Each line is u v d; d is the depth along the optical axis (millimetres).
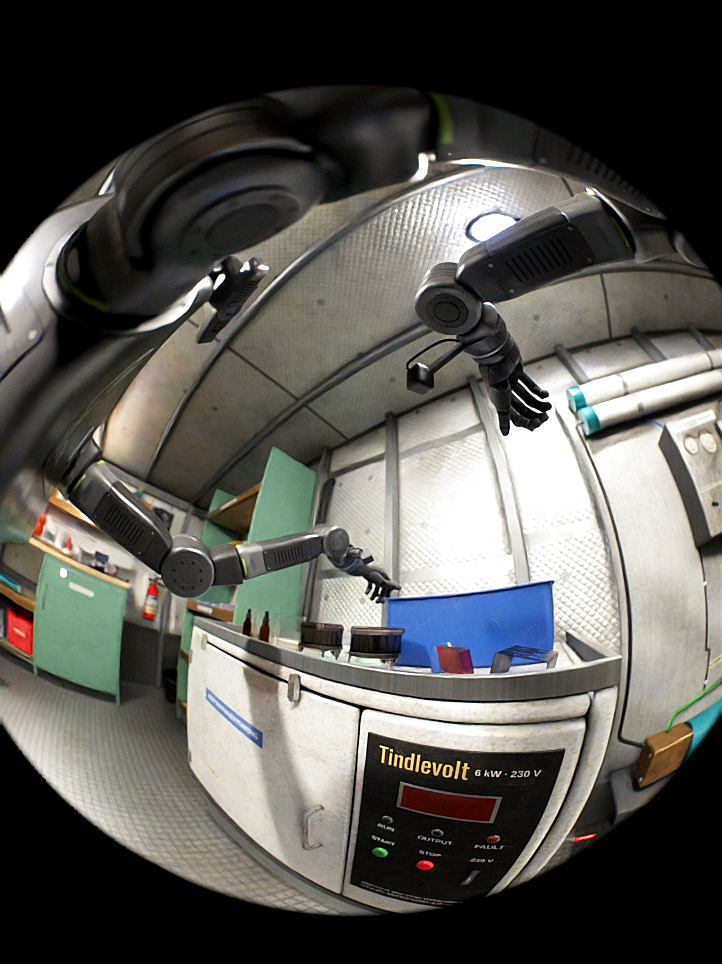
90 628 846
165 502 1997
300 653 360
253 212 51
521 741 135
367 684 270
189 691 553
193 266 75
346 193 62
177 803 263
